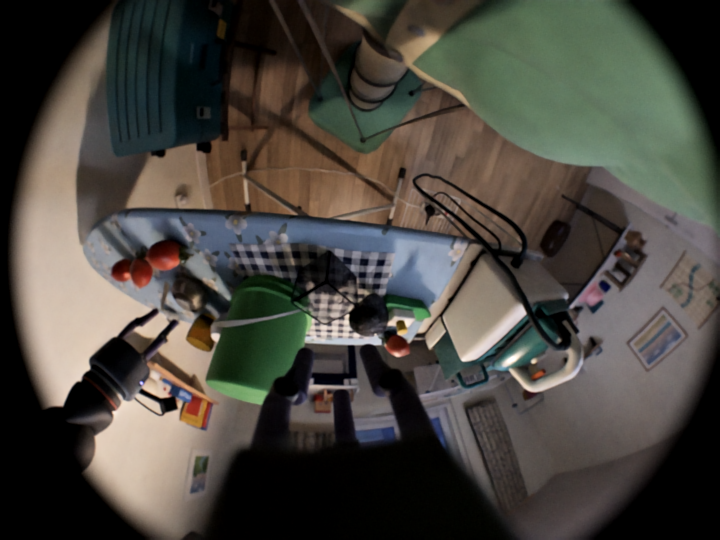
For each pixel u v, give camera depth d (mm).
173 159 577
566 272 1537
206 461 535
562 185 1206
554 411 1171
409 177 1111
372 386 84
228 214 246
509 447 1064
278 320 265
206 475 461
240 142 835
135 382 93
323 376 1246
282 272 317
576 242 1425
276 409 55
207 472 486
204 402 651
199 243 257
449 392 1319
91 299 207
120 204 331
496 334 302
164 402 121
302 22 494
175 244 229
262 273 313
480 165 1088
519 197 1259
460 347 386
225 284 320
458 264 361
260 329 235
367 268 333
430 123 915
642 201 581
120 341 99
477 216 1334
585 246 1306
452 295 464
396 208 1231
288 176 1014
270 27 475
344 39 591
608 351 838
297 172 1009
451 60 51
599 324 1020
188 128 302
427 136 962
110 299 295
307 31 534
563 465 666
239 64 564
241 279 317
